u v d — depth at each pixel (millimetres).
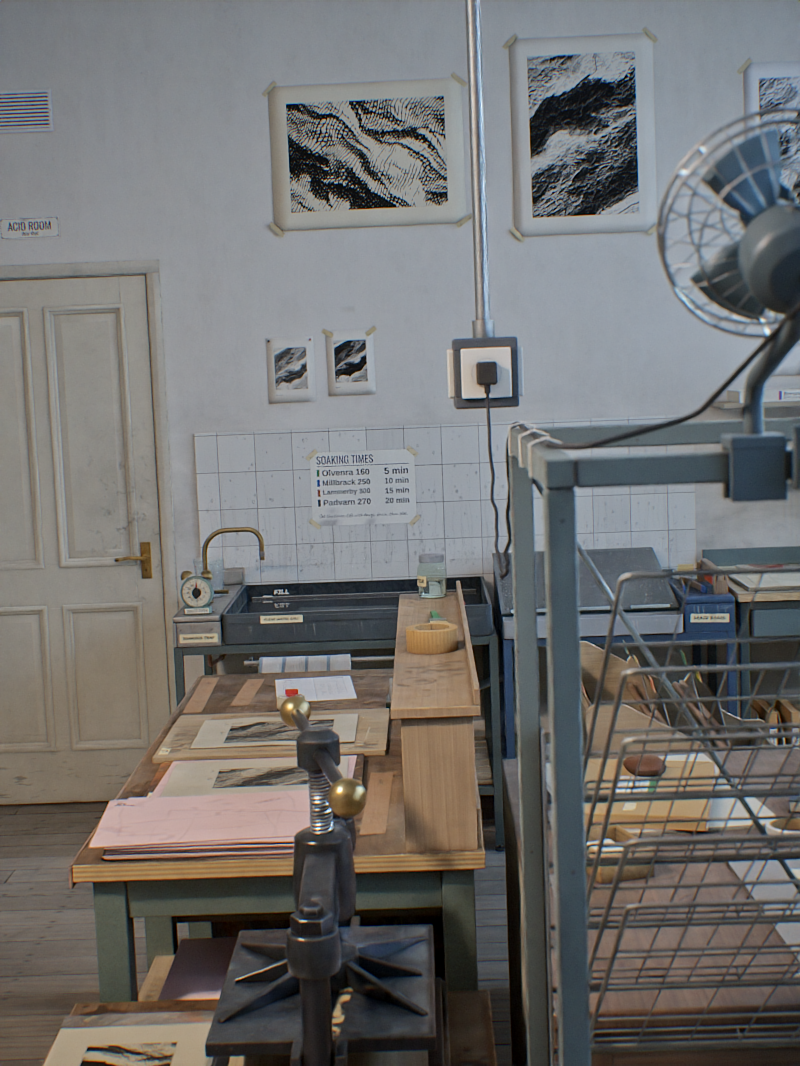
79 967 4713
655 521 6296
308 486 6298
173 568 6339
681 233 6176
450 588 6270
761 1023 2125
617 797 1607
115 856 2843
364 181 6166
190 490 6317
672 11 6080
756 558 6273
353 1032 2245
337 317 6231
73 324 6253
